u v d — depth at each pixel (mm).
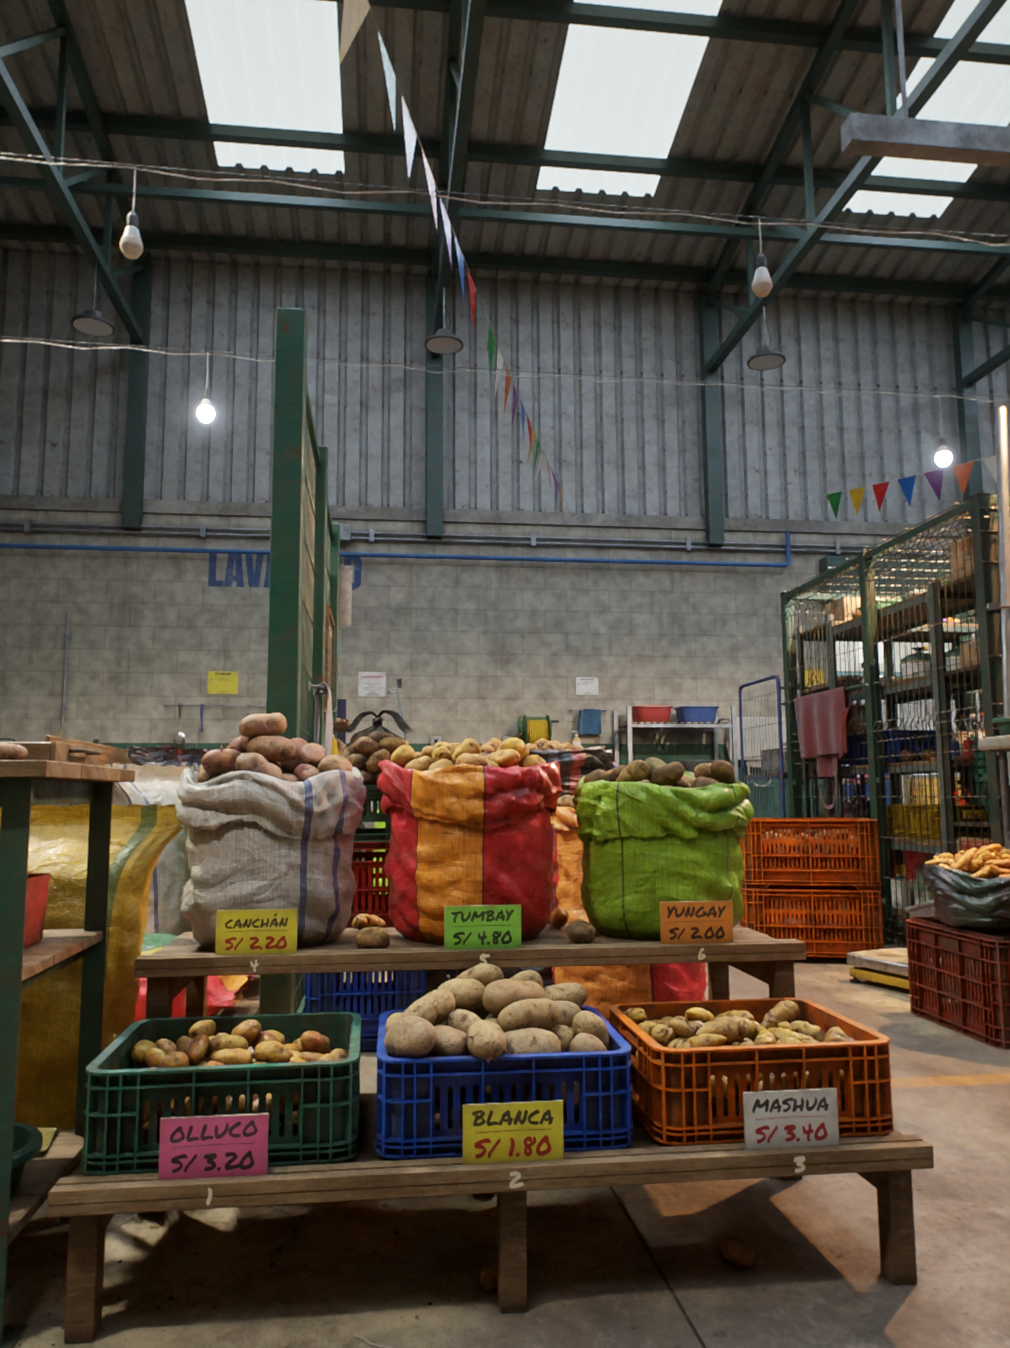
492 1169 1366
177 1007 2412
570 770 2927
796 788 5776
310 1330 1333
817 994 3549
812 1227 1642
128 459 8156
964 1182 1829
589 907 2070
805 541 8946
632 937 2020
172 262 8629
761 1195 1774
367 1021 2794
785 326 9296
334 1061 1426
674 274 8840
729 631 8749
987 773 3912
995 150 2605
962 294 9191
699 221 8356
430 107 7178
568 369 8969
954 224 8476
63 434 8355
